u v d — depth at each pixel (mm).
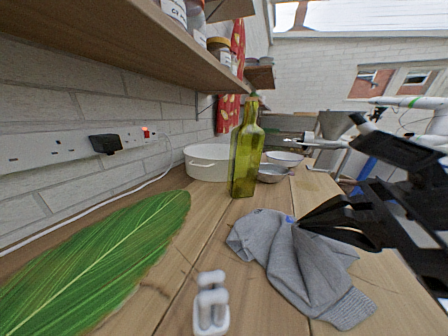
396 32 1598
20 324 147
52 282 184
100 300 160
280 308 166
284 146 2564
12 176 226
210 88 555
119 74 336
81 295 167
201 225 287
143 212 318
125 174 406
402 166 111
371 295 181
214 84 480
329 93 2066
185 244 244
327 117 493
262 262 214
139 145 391
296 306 164
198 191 413
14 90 211
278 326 152
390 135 109
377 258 230
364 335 147
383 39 1688
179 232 269
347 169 1831
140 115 409
